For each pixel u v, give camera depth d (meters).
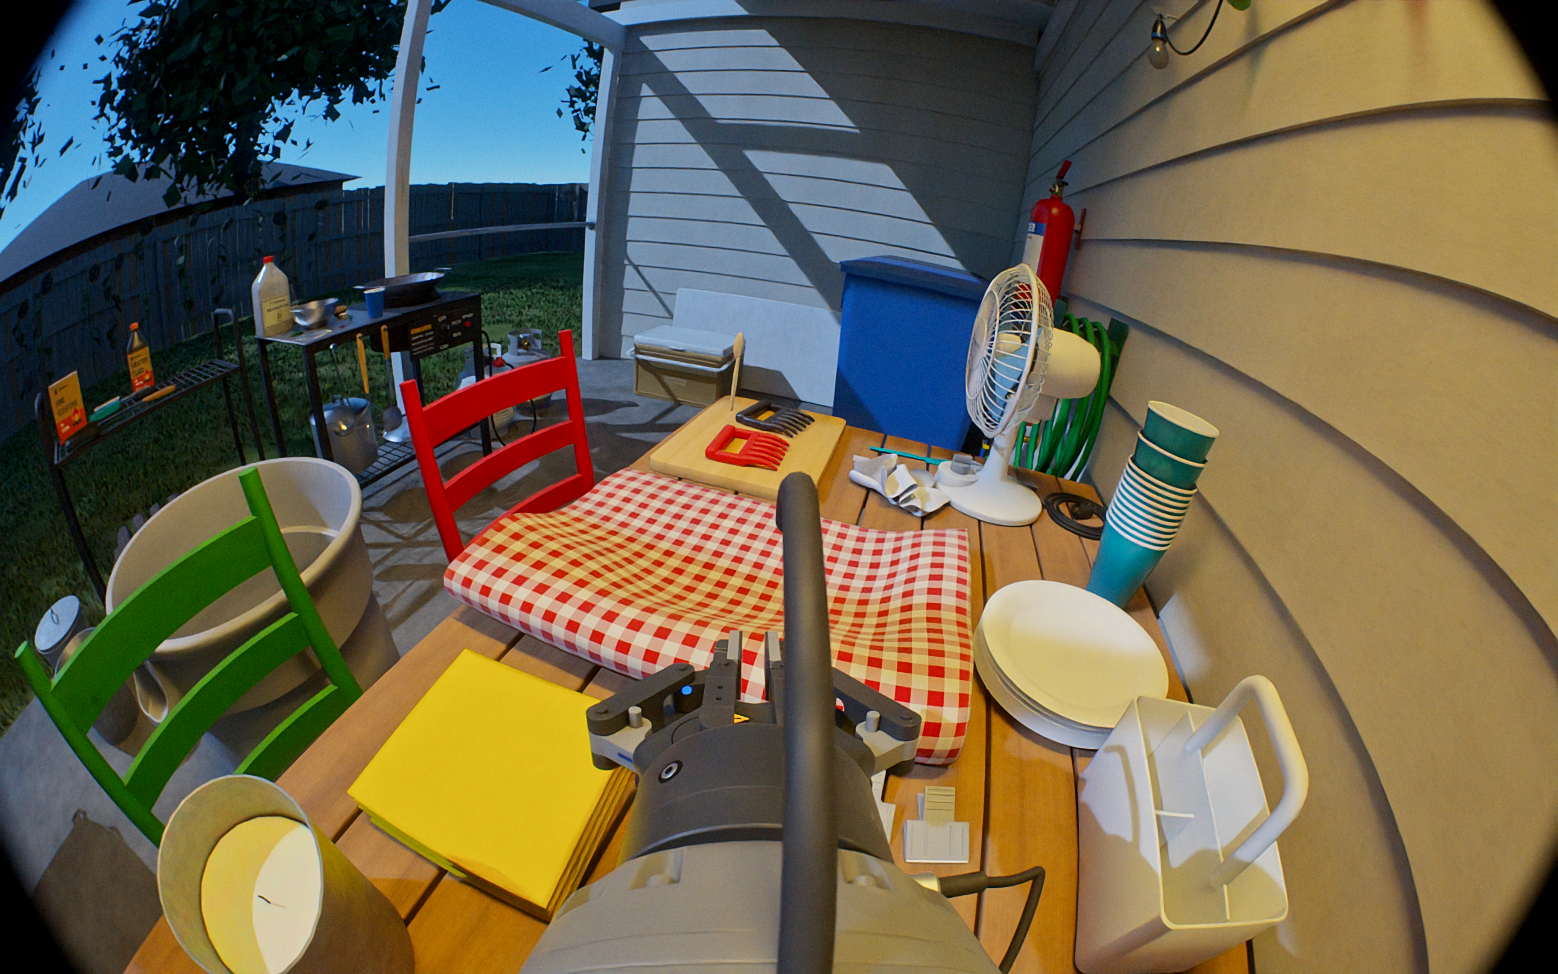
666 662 0.399
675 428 2.837
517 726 0.332
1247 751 0.276
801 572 0.084
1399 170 0.182
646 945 0.057
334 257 6.513
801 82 2.697
